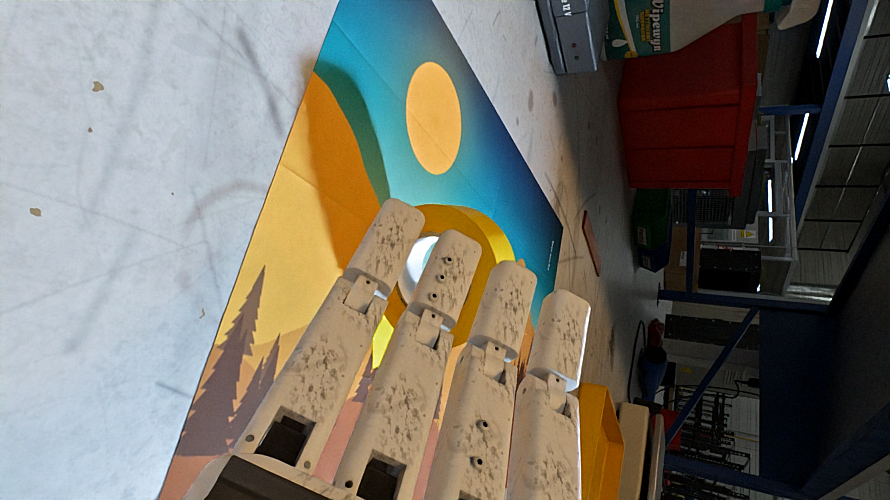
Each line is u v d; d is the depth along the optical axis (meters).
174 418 0.156
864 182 11.562
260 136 0.180
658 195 1.148
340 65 0.216
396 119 0.257
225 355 0.171
